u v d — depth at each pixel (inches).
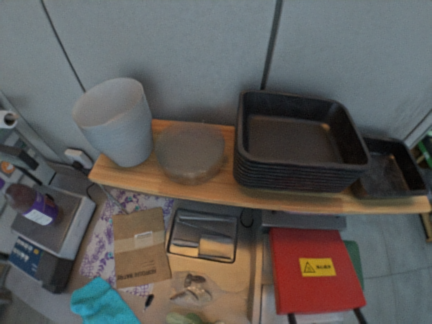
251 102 11.41
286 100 11.01
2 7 7.95
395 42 7.57
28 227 20.31
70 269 20.71
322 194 11.08
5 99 16.70
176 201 28.74
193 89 13.24
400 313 33.44
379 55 8.51
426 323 28.20
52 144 23.93
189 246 23.32
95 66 12.41
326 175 8.04
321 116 11.29
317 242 17.82
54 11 8.85
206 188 11.57
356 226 54.54
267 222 19.94
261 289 17.97
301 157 9.87
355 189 10.51
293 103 11.06
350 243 33.78
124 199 28.74
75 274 20.80
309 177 8.35
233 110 14.30
